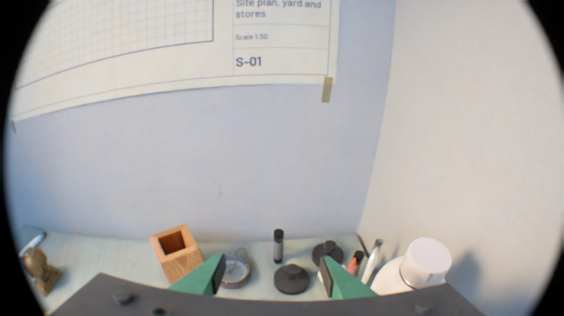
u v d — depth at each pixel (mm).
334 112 490
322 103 478
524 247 171
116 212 519
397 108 451
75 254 445
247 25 388
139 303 57
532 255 156
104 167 462
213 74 419
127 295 56
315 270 517
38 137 389
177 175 501
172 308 58
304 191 565
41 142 396
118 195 499
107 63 364
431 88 344
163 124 447
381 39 431
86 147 433
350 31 419
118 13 325
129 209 521
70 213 498
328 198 584
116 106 411
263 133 489
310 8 389
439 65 316
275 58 424
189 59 398
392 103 467
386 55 448
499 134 219
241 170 518
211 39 389
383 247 509
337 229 636
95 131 423
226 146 489
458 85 282
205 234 583
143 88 404
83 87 371
